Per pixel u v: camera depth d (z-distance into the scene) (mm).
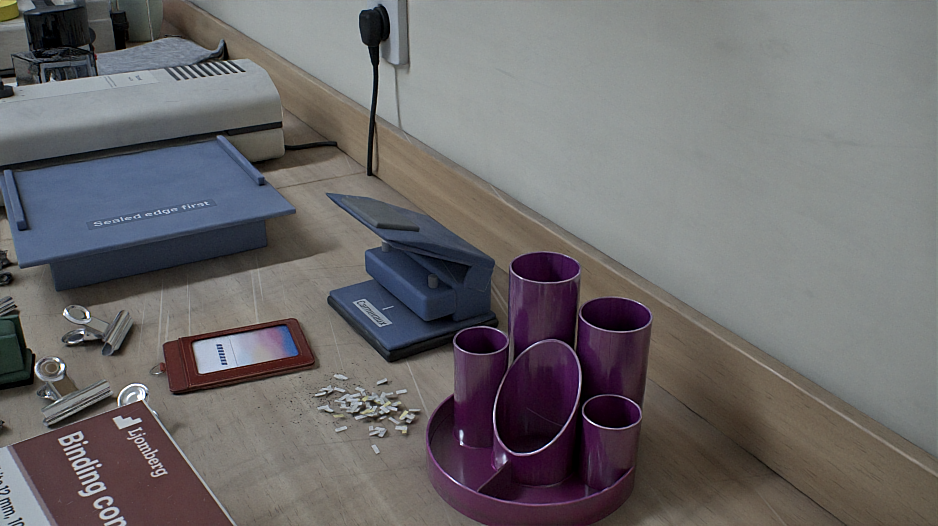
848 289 528
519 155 825
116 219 835
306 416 631
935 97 452
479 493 526
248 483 566
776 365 563
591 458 544
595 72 697
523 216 785
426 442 570
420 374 680
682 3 597
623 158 690
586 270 717
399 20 962
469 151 908
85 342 720
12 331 660
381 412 628
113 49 1570
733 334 598
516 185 841
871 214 502
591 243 753
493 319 739
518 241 802
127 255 818
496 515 526
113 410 508
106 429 491
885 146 484
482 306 729
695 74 601
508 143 837
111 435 486
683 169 633
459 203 889
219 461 585
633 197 690
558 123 758
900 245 489
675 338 636
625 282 674
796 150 540
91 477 454
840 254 527
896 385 511
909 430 510
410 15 958
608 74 684
